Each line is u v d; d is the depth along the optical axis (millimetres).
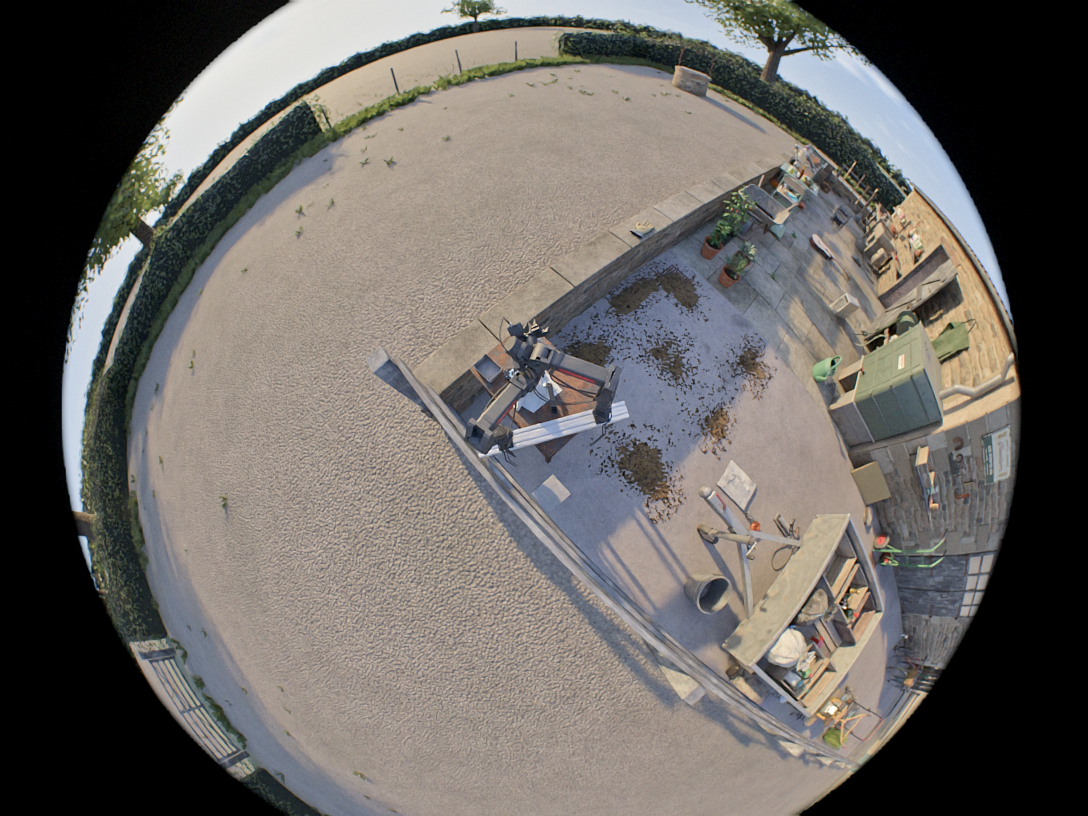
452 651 1660
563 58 5421
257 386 2241
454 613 1750
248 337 2426
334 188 3154
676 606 1723
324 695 1392
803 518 1828
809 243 2733
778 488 1915
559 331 2277
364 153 3468
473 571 1839
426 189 2886
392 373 1121
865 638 778
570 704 1517
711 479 1963
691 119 3822
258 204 3540
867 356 1717
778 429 2044
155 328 2655
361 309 2406
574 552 1250
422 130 3552
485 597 1788
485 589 1804
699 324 2296
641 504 1936
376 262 2562
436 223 2676
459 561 1857
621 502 1944
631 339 2256
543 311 1778
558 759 1300
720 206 2585
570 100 3840
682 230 2355
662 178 2915
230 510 1882
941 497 708
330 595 1740
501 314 1765
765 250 2599
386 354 1053
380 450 2063
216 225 3404
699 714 1380
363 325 2356
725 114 4347
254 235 3100
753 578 1733
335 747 1102
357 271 2545
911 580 1047
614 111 3666
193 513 1821
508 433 1142
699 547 1836
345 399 2175
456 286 2426
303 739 1024
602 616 1737
